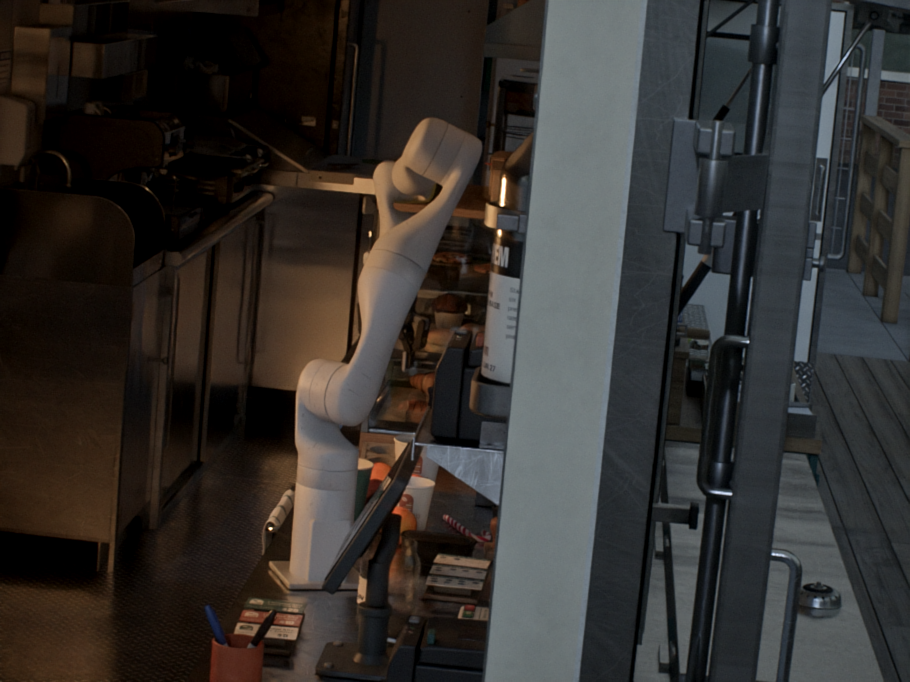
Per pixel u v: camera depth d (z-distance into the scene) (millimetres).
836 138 10279
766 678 3241
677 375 5254
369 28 10550
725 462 2842
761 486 2153
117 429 6924
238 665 2993
